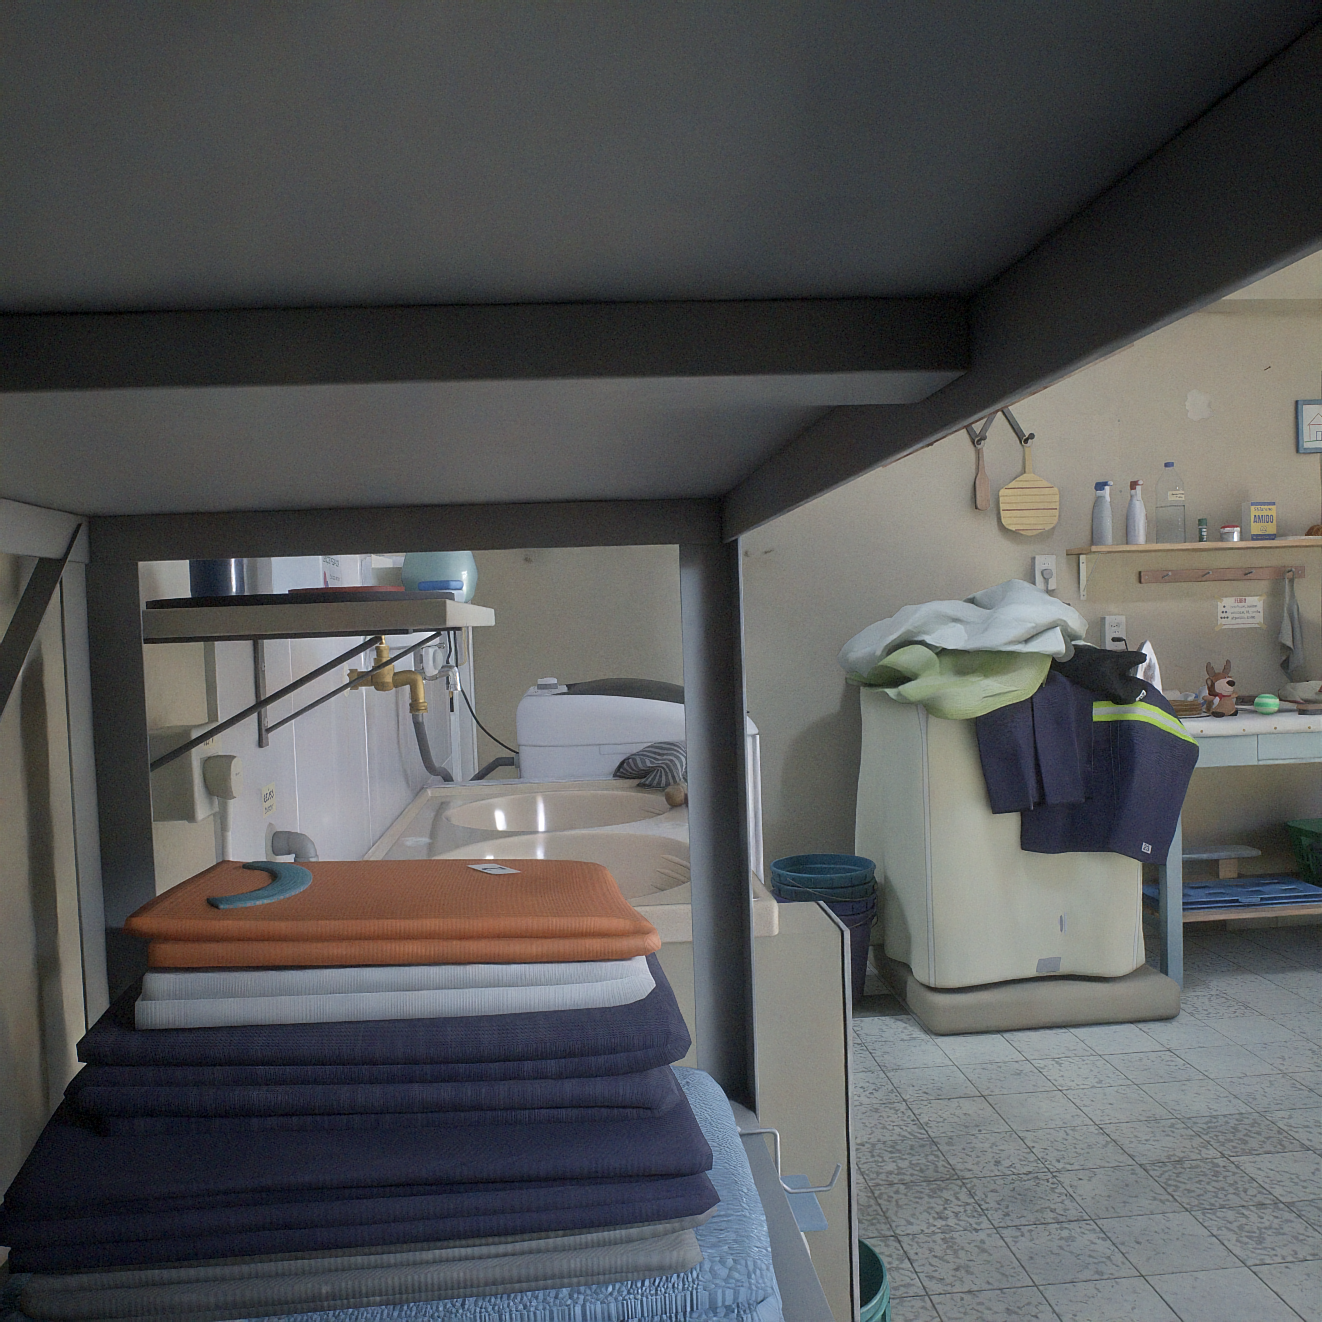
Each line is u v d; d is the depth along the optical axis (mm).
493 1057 434
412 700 1579
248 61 147
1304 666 4109
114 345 256
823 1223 964
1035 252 234
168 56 144
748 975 702
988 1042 3148
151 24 136
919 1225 2217
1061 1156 2473
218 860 1003
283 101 158
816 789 3993
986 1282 2018
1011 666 3186
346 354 260
